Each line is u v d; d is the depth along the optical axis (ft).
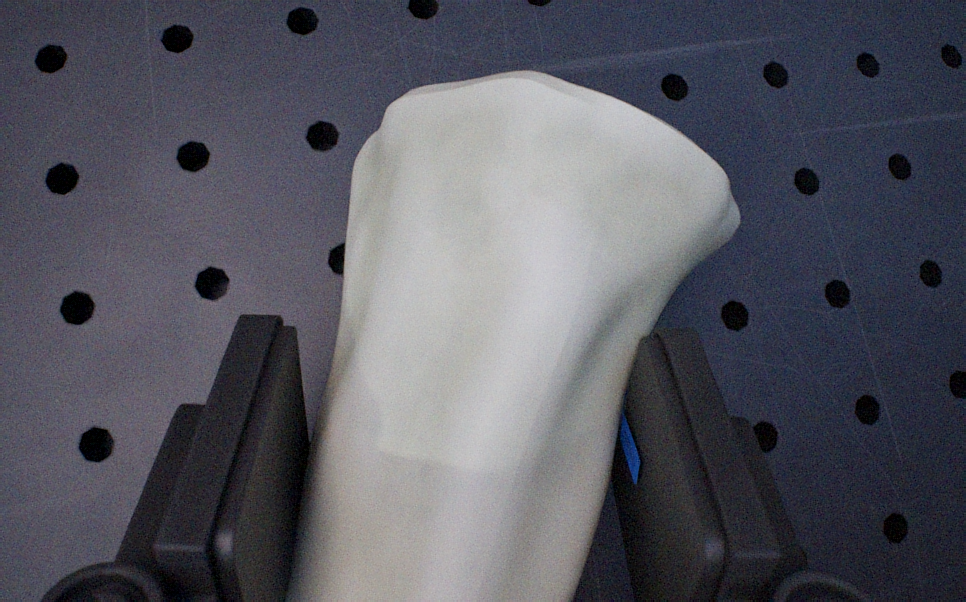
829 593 0.252
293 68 0.498
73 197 0.462
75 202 0.462
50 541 0.427
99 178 0.466
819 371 0.520
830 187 0.545
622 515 0.374
